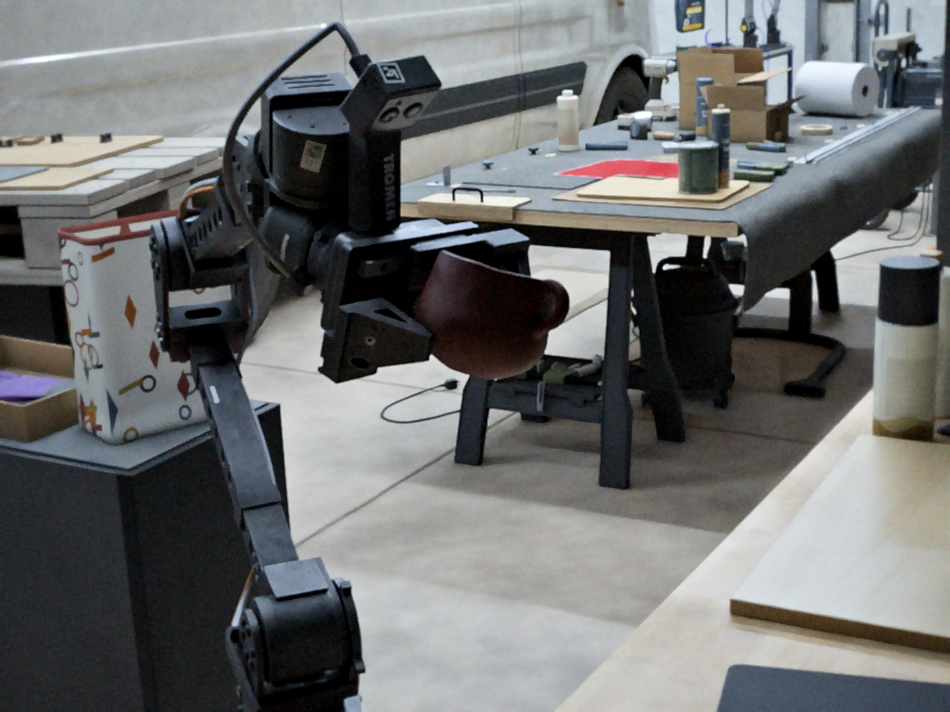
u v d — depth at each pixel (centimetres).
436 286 78.4
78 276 193.8
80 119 470.1
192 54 511.5
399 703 293.3
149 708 196.1
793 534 130.0
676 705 104.7
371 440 451.4
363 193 83.4
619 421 402.3
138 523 188.2
